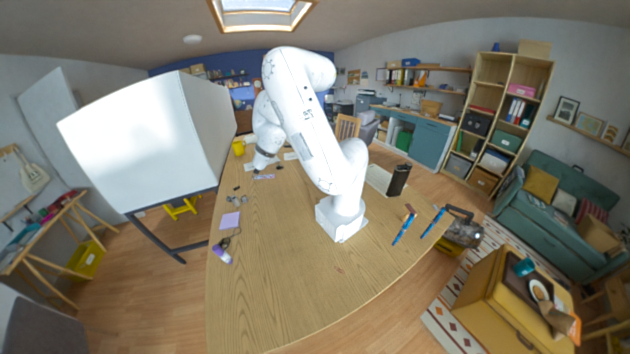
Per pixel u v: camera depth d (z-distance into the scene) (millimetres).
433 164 1885
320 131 183
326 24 2015
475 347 293
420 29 1613
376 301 700
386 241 369
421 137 1964
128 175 405
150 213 1261
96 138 255
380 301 696
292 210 490
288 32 2299
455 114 1733
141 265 709
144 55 1324
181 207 1222
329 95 4803
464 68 1218
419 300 650
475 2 598
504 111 1045
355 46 3133
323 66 214
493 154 1185
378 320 599
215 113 872
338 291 266
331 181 213
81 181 563
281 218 459
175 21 959
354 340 520
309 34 2487
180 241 1016
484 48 961
